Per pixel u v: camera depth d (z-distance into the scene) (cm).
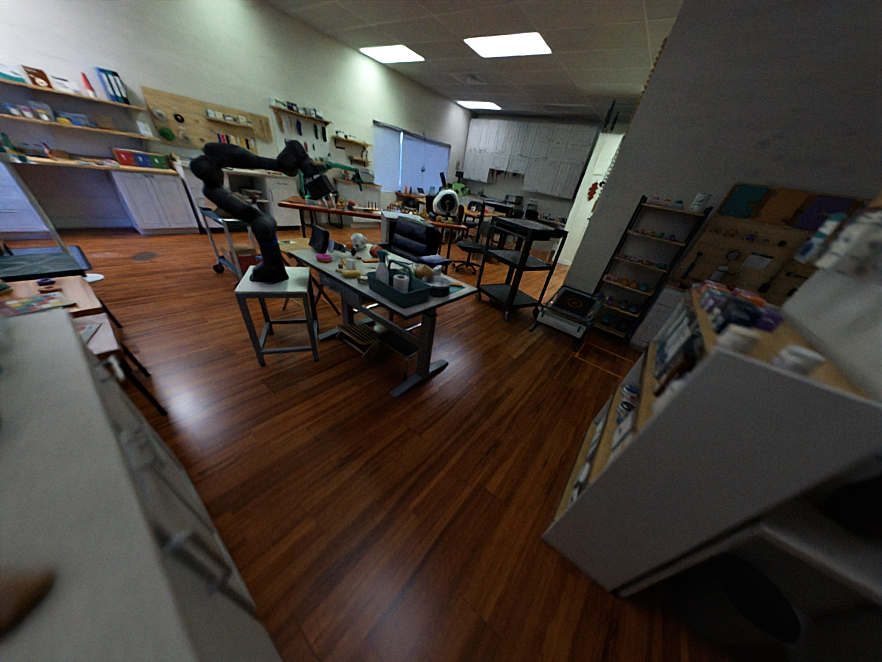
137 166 337.8
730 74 214.3
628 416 111.1
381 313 280.3
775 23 194.4
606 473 88.7
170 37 329.6
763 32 198.6
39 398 48.5
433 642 90.6
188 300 242.0
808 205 207.9
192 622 39.8
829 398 51.7
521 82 489.0
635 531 90.5
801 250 88.9
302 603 93.3
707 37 214.2
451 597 101.0
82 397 50.0
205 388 163.5
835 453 54.1
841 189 203.9
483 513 128.3
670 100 238.5
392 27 380.3
